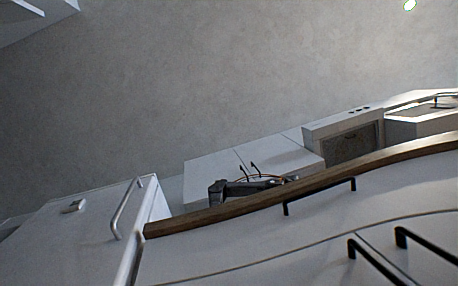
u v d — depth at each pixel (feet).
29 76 7.073
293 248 1.072
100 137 7.581
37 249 1.715
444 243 0.861
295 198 1.313
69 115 7.405
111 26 6.688
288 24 6.583
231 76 7.044
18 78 7.089
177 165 7.785
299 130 5.165
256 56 6.871
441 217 0.963
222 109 7.304
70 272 1.319
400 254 0.852
